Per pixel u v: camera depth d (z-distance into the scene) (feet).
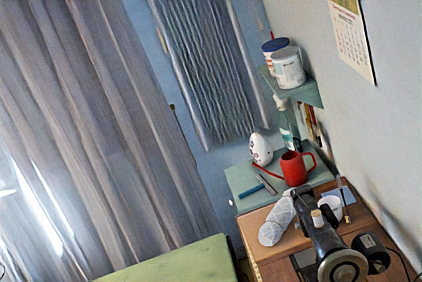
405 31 3.429
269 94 8.868
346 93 5.365
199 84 8.347
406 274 4.803
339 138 6.400
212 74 8.209
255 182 7.497
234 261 7.861
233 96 8.537
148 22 8.096
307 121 7.198
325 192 6.630
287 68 6.400
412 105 3.760
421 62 3.358
